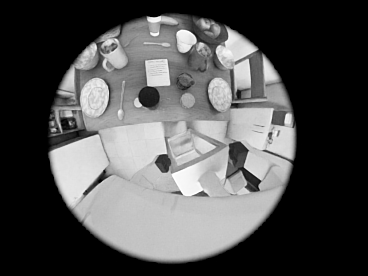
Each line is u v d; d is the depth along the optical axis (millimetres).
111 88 219
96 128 257
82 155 521
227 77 281
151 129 1030
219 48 181
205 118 341
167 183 1458
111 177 56
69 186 280
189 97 280
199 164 390
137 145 1067
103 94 215
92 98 205
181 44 160
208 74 267
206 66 193
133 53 183
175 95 283
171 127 1072
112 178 54
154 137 1076
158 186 1450
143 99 202
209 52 163
